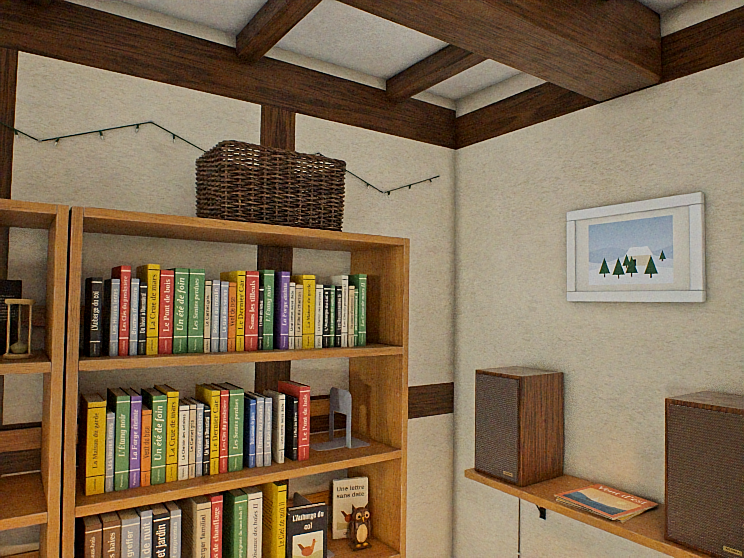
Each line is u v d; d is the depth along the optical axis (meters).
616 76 1.418
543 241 1.767
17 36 1.305
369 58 1.778
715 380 1.319
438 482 2.042
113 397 1.220
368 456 1.490
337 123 1.826
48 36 1.343
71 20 1.373
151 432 1.234
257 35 1.491
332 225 1.462
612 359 1.550
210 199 1.379
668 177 1.433
